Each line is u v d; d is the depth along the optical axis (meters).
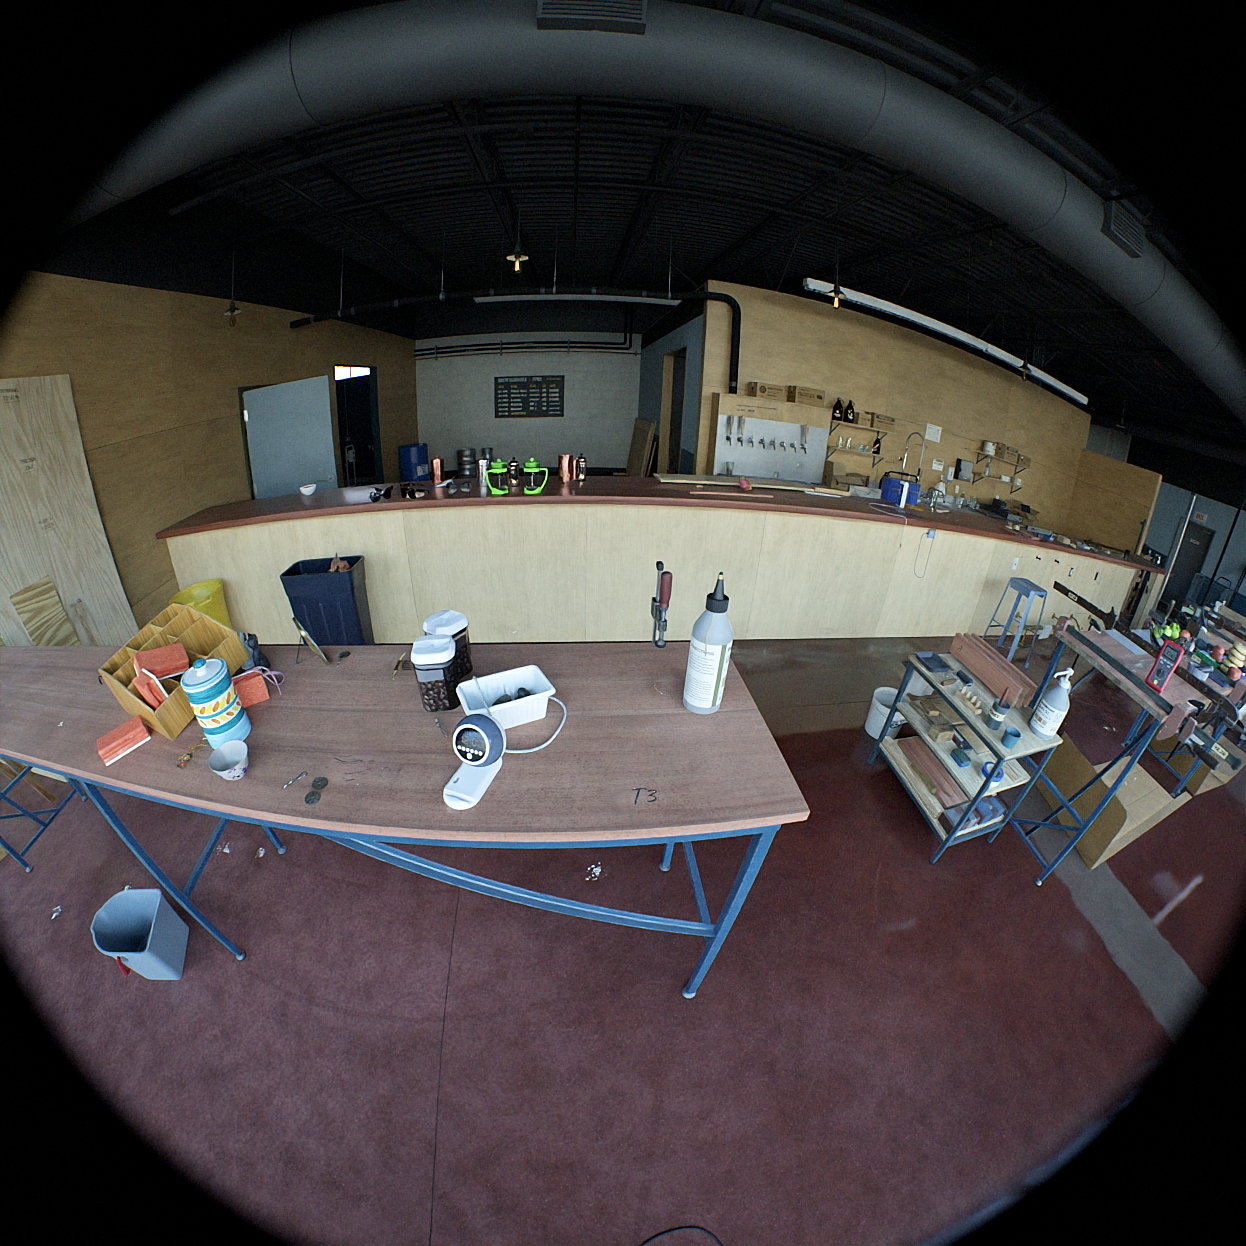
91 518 1.713
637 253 5.886
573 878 1.732
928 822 1.768
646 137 2.416
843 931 1.471
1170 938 0.920
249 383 3.373
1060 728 2.477
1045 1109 0.610
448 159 2.569
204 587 2.781
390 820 0.710
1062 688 1.337
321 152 1.933
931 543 3.246
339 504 2.699
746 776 0.849
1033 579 3.520
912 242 3.348
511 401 9.055
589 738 0.935
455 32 0.689
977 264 3.327
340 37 0.606
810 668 3.193
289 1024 0.975
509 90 0.992
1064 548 3.247
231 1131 0.578
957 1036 0.965
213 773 0.721
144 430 2.125
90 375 1.470
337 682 1.047
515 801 0.778
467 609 3.198
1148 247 0.984
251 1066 0.788
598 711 1.014
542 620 3.294
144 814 1.546
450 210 3.800
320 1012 1.055
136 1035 0.687
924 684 2.142
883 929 1.449
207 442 2.941
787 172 2.687
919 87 0.796
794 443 4.712
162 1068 0.642
